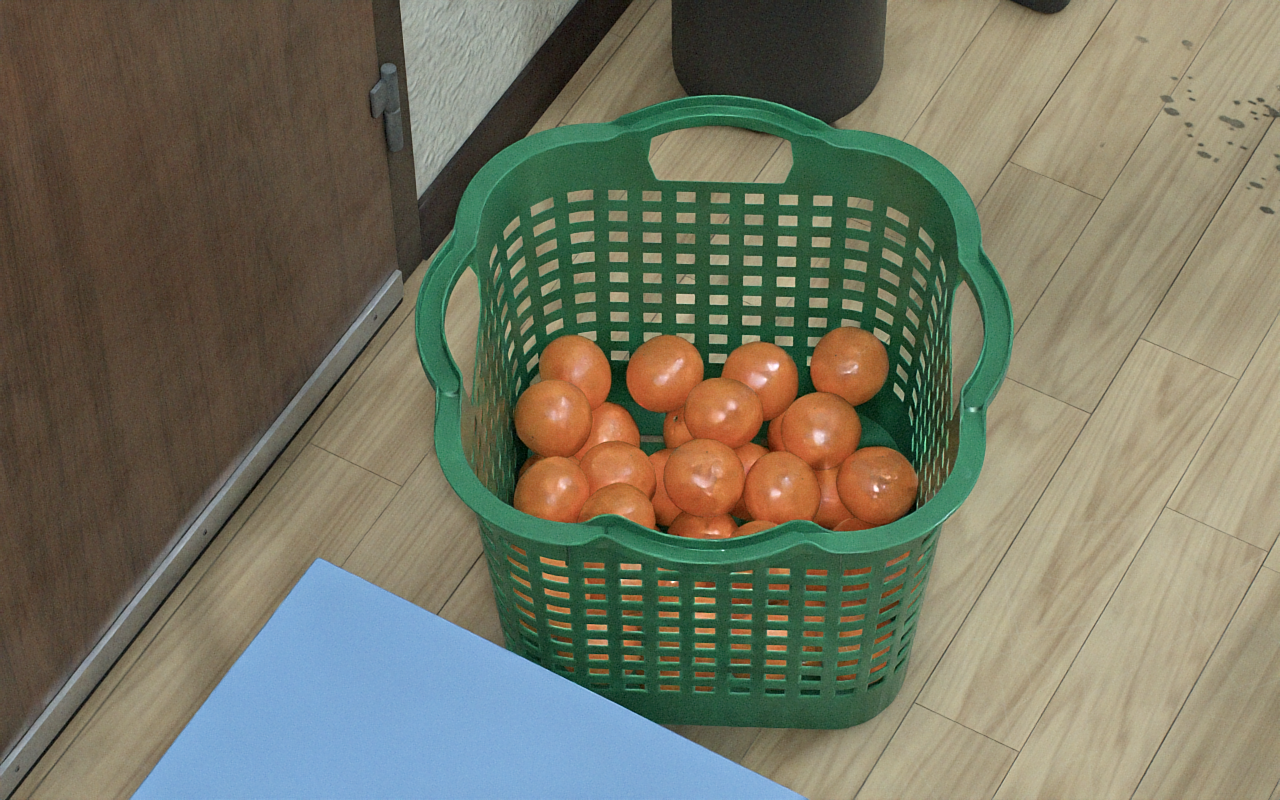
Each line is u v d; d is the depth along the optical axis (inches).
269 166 109.37
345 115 112.84
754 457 115.05
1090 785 110.12
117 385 105.97
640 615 112.11
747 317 122.06
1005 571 115.25
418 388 120.28
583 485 112.55
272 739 77.72
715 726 111.64
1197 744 111.02
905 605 106.60
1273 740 111.08
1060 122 127.59
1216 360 120.64
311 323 116.79
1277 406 119.37
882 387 117.62
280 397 116.90
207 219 106.99
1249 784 110.08
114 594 111.46
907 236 112.23
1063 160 126.44
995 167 126.26
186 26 101.00
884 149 110.66
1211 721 111.54
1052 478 117.59
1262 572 115.10
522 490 112.46
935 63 129.48
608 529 101.50
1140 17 130.82
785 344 121.30
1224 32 130.29
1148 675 112.65
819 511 114.44
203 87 103.40
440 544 116.19
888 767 110.62
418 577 115.37
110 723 111.98
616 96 128.63
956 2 131.41
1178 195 125.33
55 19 94.30
